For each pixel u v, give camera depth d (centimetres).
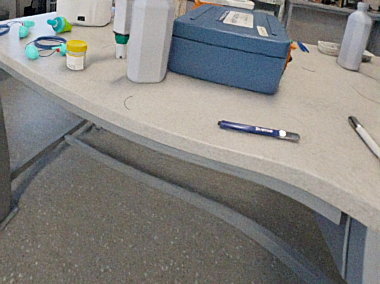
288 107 38.5
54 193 80.0
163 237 70.1
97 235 68.6
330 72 56.0
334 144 28.3
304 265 58.2
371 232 24.1
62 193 80.5
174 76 50.0
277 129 31.8
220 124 32.6
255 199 86.5
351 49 58.0
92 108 36.6
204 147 29.0
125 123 34.0
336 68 59.2
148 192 87.1
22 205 74.5
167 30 44.8
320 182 23.0
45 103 143.7
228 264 66.5
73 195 80.5
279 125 32.9
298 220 80.9
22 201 75.7
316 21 234.7
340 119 34.3
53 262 62.7
